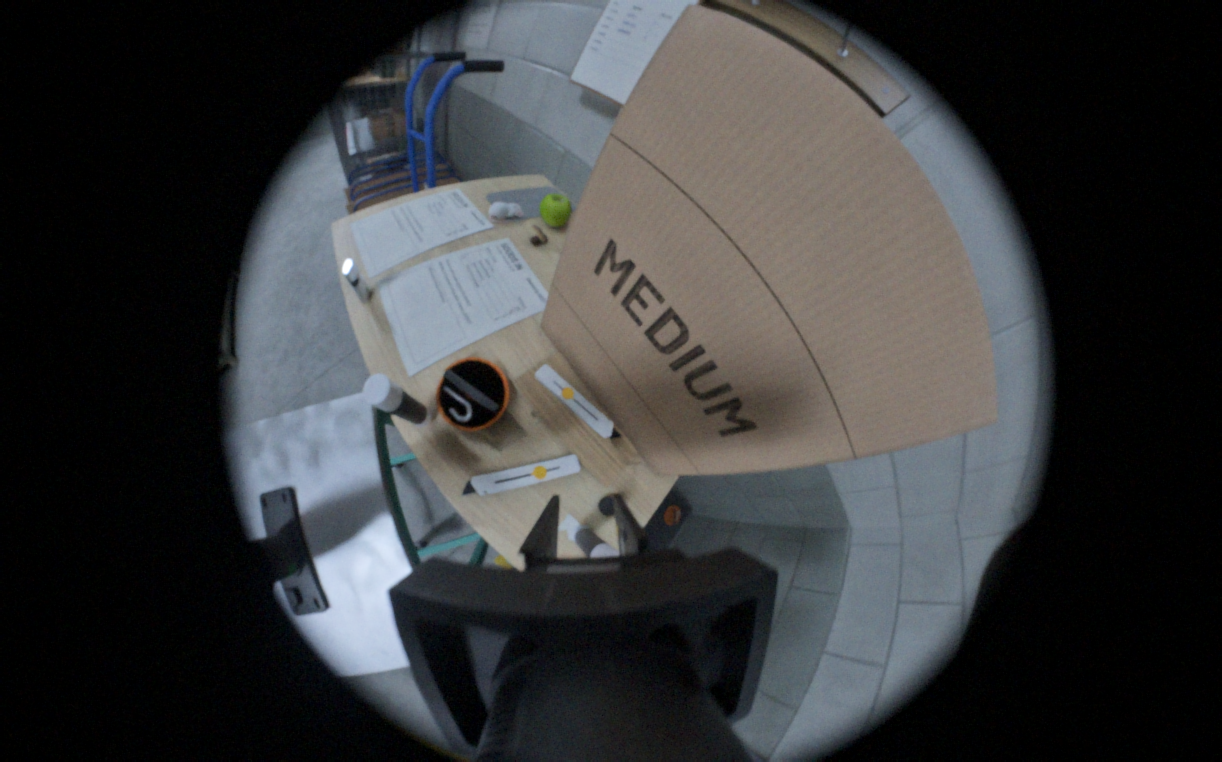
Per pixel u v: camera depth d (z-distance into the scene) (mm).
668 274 163
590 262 207
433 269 282
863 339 95
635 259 173
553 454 306
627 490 341
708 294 152
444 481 216
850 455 131
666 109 84
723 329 160
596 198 159
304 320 473
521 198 438
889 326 81
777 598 555
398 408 152
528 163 526
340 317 632
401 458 586
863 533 506
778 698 226
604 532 298
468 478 234
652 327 205
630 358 250
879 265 71
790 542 730
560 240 455
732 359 169
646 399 273
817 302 106
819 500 613
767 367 152
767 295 125
